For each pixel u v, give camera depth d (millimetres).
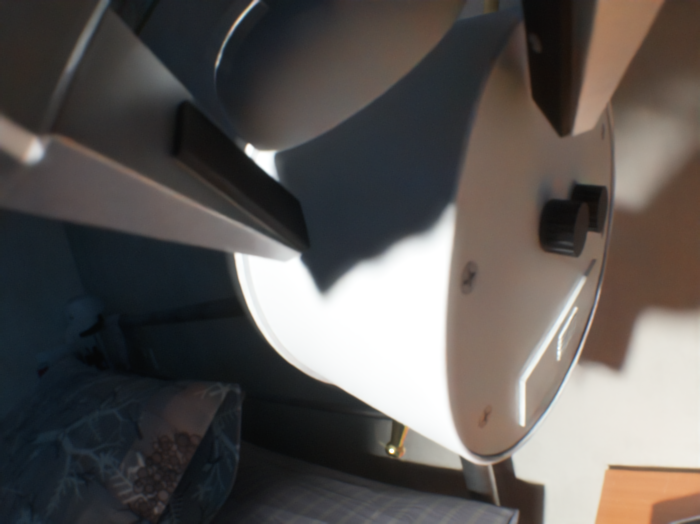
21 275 1675
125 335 1296
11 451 489
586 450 472
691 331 358
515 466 552
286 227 65
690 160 319
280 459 589
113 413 453
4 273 1610
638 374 407
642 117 337
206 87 744
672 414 389
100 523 342
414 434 664
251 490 455
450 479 643
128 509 360
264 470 516
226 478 440
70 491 365
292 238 67
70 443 432
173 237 52
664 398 392
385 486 467
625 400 424
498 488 584
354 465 804
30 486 384
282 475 498
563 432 488
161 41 807
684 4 279
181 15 735
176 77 803
